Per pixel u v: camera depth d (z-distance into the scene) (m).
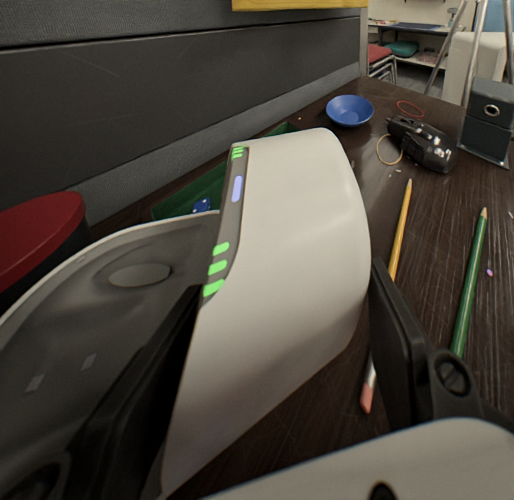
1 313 0.104
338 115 0.389
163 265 0.109
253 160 0.089
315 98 0.470
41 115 0.167
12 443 0.063
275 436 0.103
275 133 0.318
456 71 1.119
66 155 0.182
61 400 0.073
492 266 0.171
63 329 0.083
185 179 0.254
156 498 0.061
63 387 0.075
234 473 0.095
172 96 0.240
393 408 0.056
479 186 0.247
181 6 0.235
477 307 0.148
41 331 0.079
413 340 0.054
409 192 0.233
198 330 0.050
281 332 0.057
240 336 0.053
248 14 0.303
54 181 0.179
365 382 0.116
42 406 0.071
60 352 0.080
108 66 0.194
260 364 0.055
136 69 0.210
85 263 0.091
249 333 0.054
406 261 0.174
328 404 0.112
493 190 0.242
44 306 0.080
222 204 0.076
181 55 0.240
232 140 0.315
